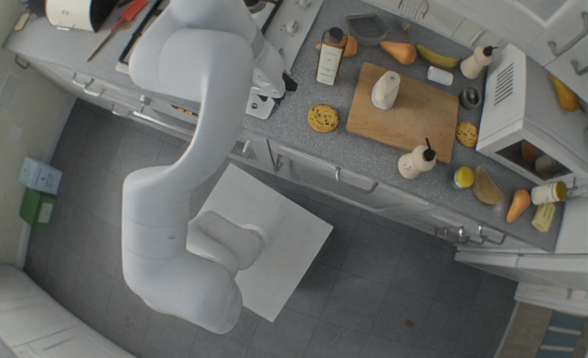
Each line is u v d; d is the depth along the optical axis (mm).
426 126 915
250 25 360
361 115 913
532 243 888
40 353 941
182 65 273
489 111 884
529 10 417
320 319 1697
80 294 1657
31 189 1562
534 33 455
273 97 511
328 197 1811
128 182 320
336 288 1729
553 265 863
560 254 856
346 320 1699
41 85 1465
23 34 986
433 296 1728
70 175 1786
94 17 914
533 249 1028
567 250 811
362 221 1794
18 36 985
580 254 740
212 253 633
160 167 343
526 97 679
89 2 854
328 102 940
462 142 924
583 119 681
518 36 492
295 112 933
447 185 910
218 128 289
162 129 1635
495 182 916
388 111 918
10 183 1415
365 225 1790
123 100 1264
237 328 1675
